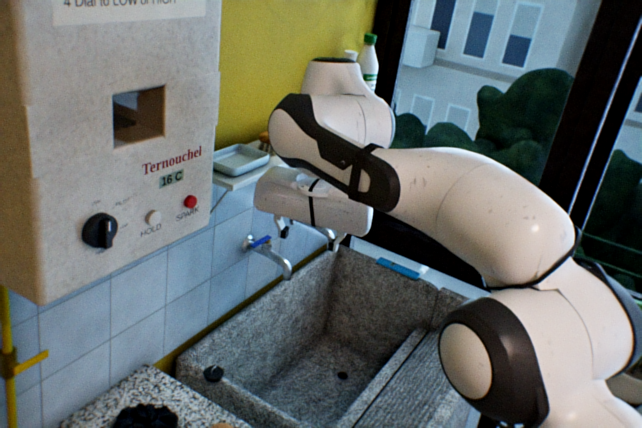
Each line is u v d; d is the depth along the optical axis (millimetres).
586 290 599
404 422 1462
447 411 1446
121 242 888
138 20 780
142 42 797
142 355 1386
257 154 1370
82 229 817
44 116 712
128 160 844
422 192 659
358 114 817
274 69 1460
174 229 980
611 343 580
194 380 1457
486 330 541
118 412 1274
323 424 1827
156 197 918
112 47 760
